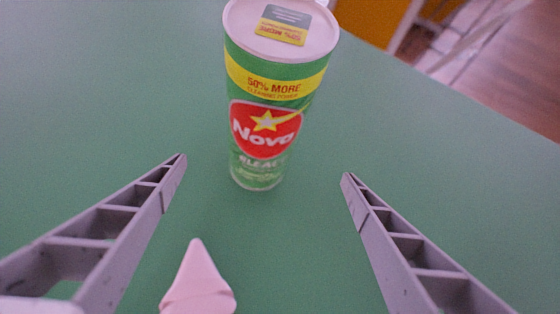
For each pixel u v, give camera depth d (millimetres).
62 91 308
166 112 311
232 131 198
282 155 212
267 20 135
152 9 410
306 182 286
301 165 296
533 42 2122
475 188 310
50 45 343
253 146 193
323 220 266
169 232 241
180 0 431
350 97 363
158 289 217
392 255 79
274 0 146
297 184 283
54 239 65
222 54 376
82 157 268
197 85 339
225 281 226
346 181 120
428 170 315
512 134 365
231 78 148
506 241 279
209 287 212
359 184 118
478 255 267
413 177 307
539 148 357
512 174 328
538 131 1578
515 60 1951
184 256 232
